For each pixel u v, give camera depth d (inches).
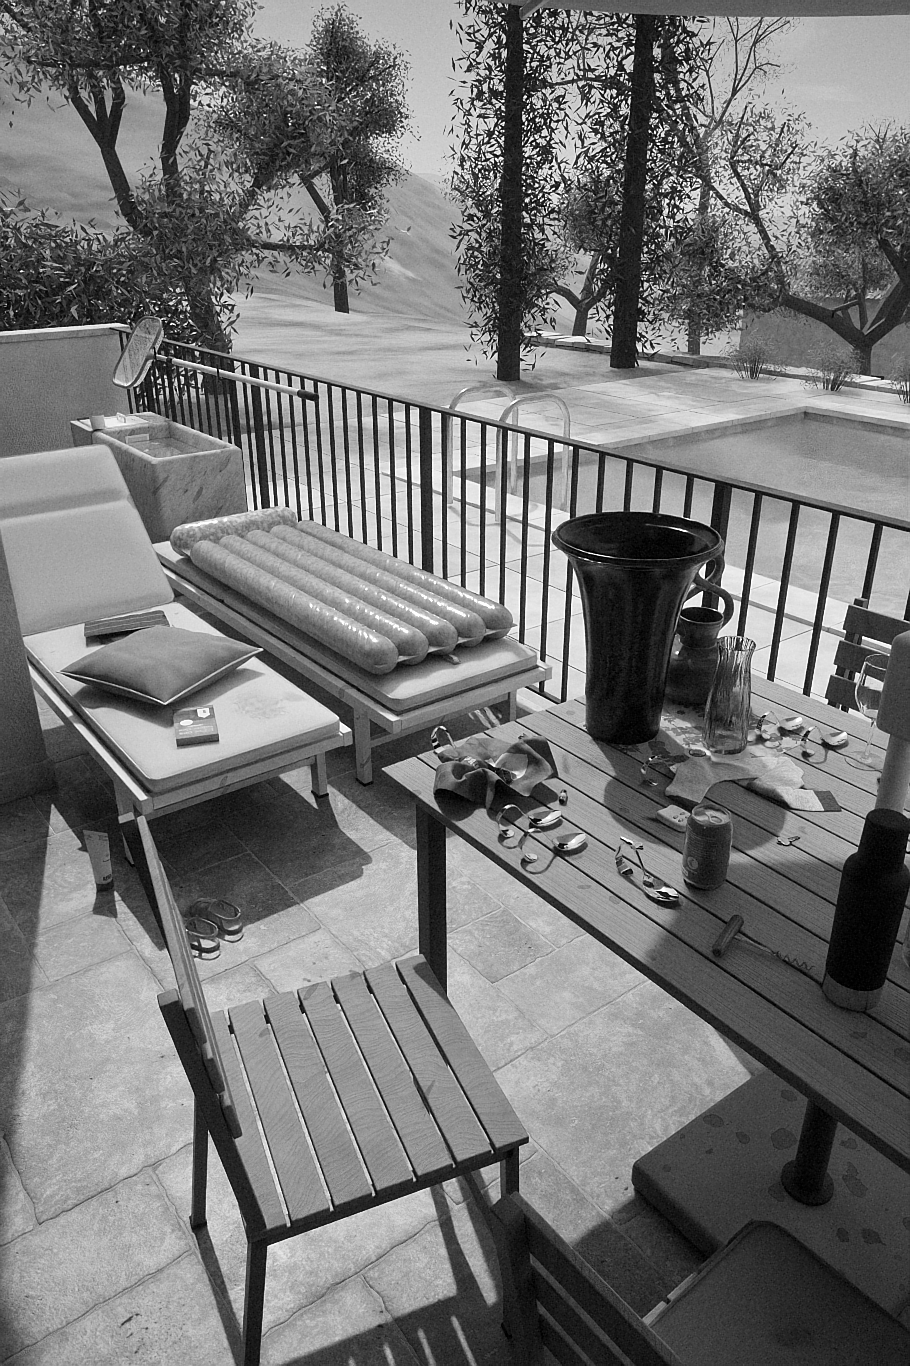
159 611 135.72
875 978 48.24
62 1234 70.73
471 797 65.87
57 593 136.54
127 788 102.33
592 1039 86.76
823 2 67.84
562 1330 37.51
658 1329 45.36
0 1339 64.23
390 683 118.24
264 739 106.62
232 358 181.27
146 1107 80.57
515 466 267.41
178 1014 43.87
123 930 100.14
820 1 67.71
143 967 95.28
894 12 69.27
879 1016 48.96
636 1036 87.04
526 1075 83.26
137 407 227.87
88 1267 68.53
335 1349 63.53
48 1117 79.75
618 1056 85.03
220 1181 74.46
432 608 128.84
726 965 52.28
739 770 69.61
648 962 52.52
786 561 97.92
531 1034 87.34
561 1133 78.07
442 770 66.39
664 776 69.36
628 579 65.80
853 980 48.44
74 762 130.17
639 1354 31.71
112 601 139.39
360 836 114.62
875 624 84.86
